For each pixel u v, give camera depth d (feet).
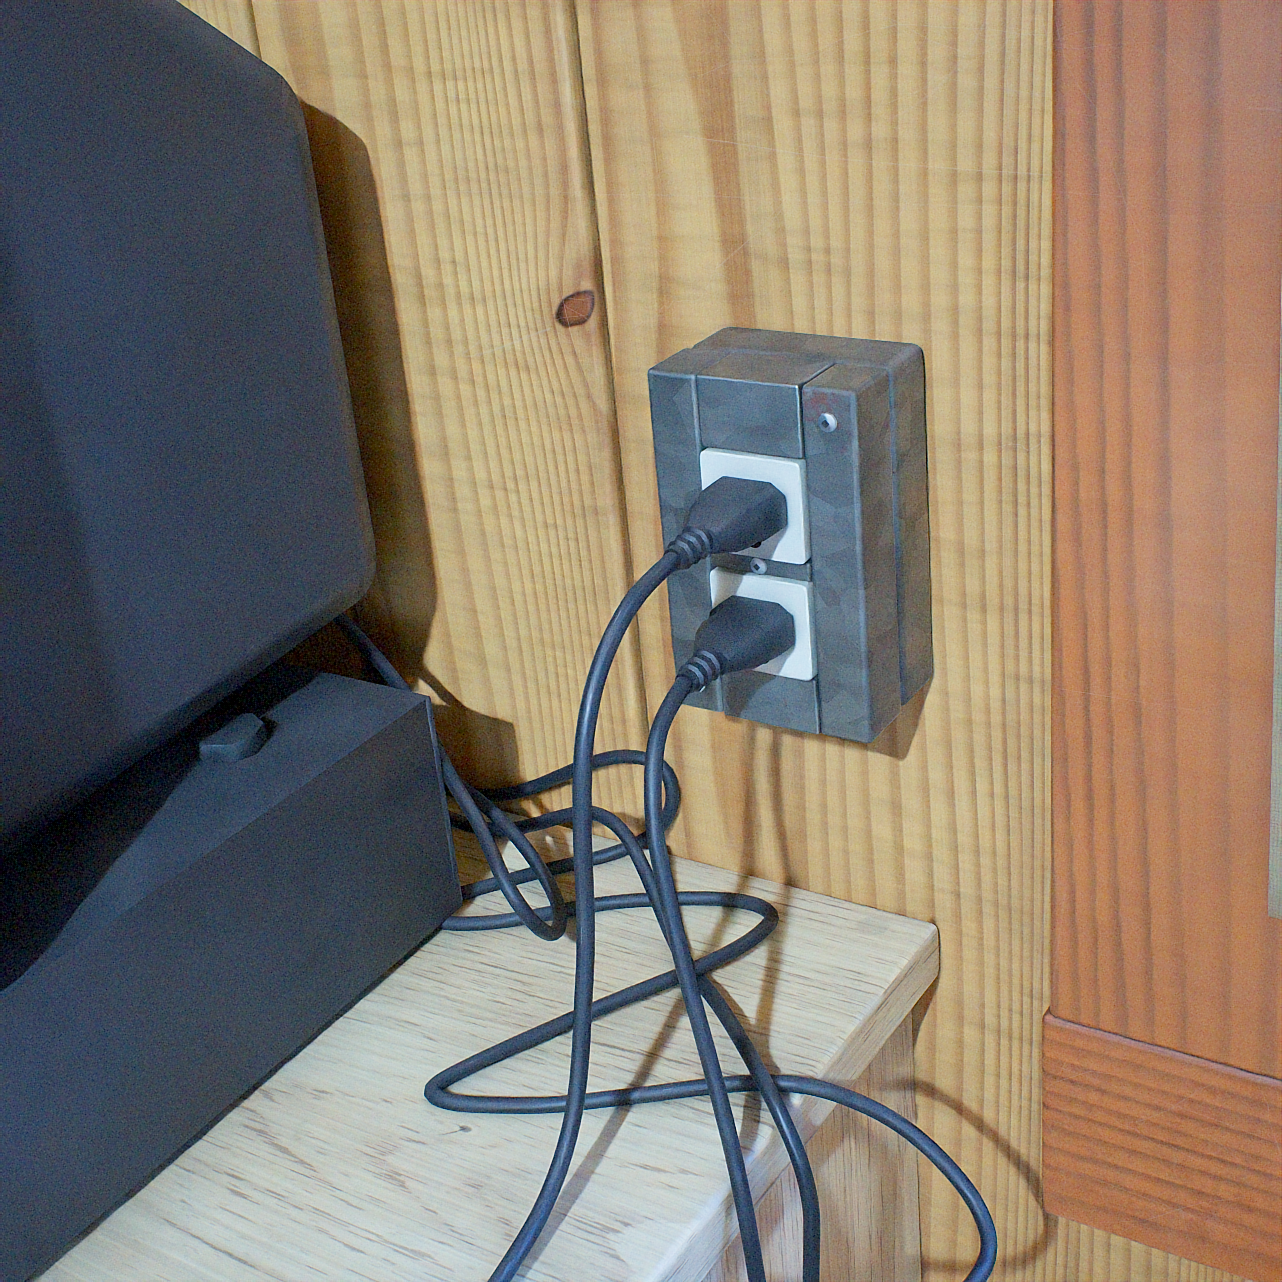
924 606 1.975
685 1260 1.758
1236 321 1.638
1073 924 1.999
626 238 2.013
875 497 1.831
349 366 2.310
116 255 1.778
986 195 1.776
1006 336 1.825
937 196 1.803
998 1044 2.202
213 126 1.853
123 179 1.771
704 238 1.961
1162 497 1.743
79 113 1.716
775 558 1.876
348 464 2.107
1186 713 1.823
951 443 1.906
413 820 2.145
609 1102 1.918
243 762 2.033
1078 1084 2.086
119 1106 1.827
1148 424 1.721
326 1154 1.904
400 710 2.107
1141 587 1.793
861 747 2.128
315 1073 2.021
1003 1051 2.203
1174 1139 2.046
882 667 1.911
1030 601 1.933
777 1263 2.034
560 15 1.952
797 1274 2.084
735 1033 1.962
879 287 1.876
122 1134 1.837
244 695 2.173
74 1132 1.783
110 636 1.850
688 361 1.882
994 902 2.119
